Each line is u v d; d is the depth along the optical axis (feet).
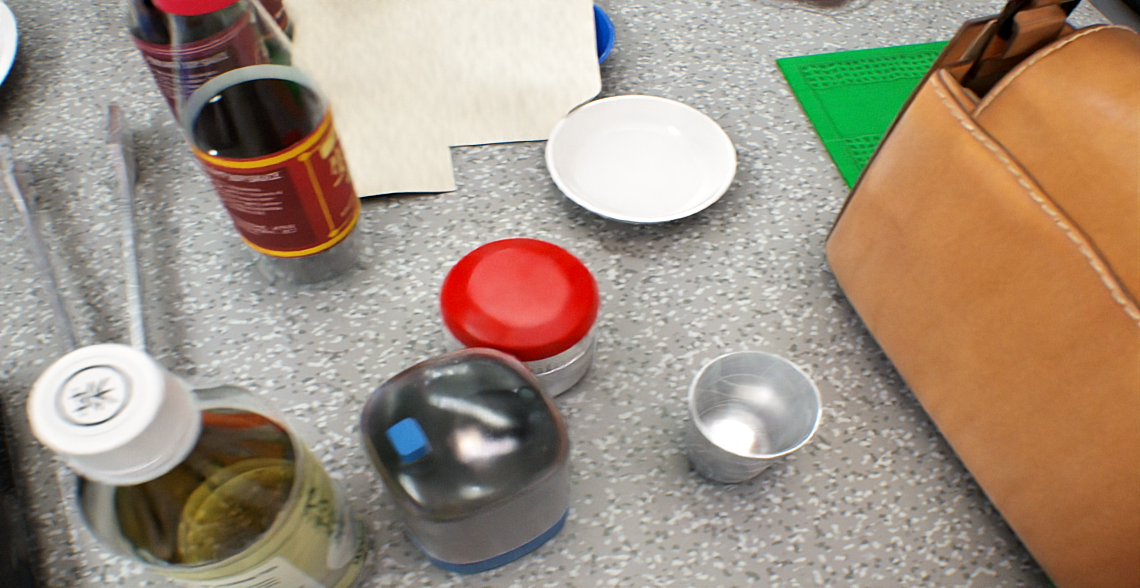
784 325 1.360
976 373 1.079
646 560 1.162
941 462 1.243
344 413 1.266
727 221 1.465
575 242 1.436
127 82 1.617
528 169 1.516
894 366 1.274
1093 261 0.865
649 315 1.365
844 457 1.245
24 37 1.688
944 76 1.009
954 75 1.028
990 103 0.951
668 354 1.329
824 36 1.721
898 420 1.277
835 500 1.210
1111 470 0.921
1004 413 1.053
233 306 1.357
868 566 1.160
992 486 1.131
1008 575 1.153
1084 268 0.878
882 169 1.148
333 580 1.017
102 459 0.619
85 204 1.459
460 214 1.461
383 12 1.678
